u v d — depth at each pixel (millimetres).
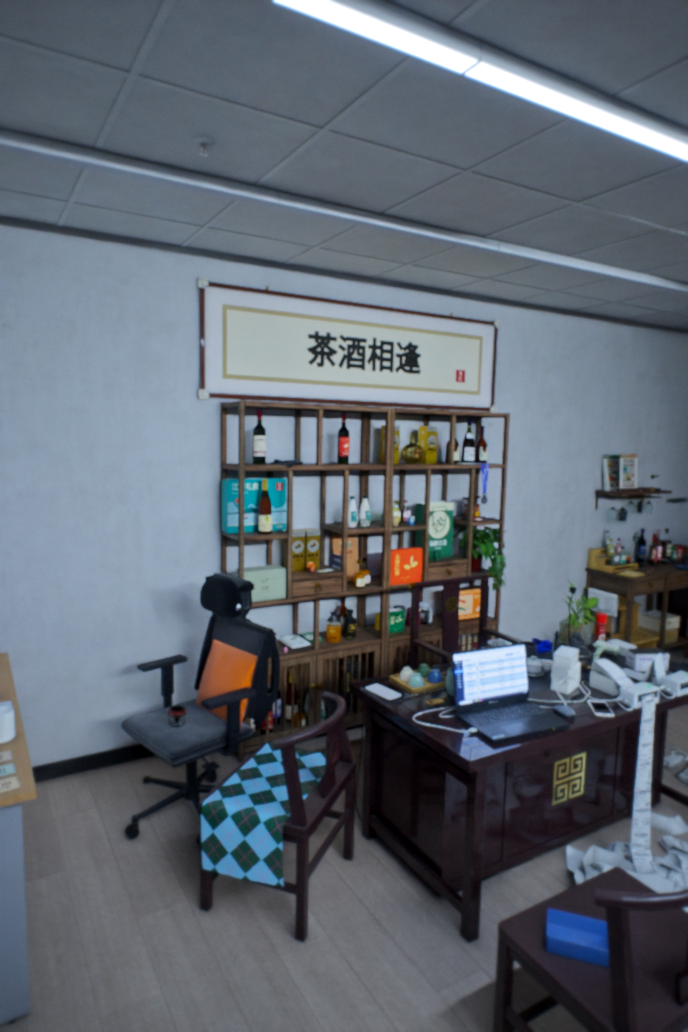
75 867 2737
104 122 2088
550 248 3362
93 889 2609
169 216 2988
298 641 3816
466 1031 2020
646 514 5721
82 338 3267
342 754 2779
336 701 2658
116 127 2120
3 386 3116
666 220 2899
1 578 3204
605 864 2691
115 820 3073
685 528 6038
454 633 3802
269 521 3590
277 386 3810
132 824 2946
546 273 3871
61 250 3176
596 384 5209
